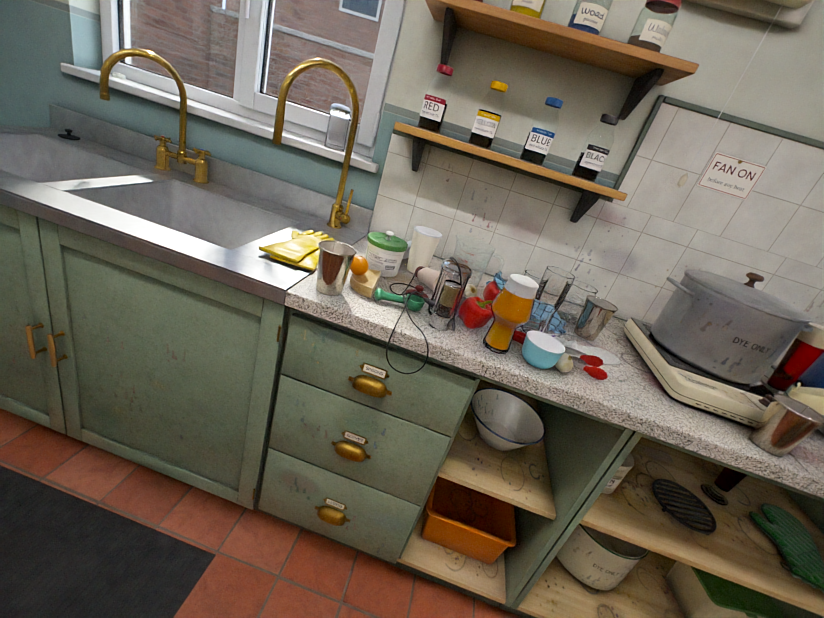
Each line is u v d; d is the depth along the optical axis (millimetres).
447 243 1396
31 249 990
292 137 1349
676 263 1267
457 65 1191
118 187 1170
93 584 1021
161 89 1522
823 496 790
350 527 1149
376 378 927
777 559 1101
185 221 1419
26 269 1020
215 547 1183
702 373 952
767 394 948
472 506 1427
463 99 1222
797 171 1111
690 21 1043
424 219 1380
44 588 987
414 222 1392
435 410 928
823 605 1003
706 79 1082
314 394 985
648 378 988
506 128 1228
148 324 1018
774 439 805
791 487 839
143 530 1166
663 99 1108
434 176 1318
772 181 1132
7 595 955
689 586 1284
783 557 1114
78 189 1054
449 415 925
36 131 1419
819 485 783
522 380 830
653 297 1322
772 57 1037
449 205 1345
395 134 1293
